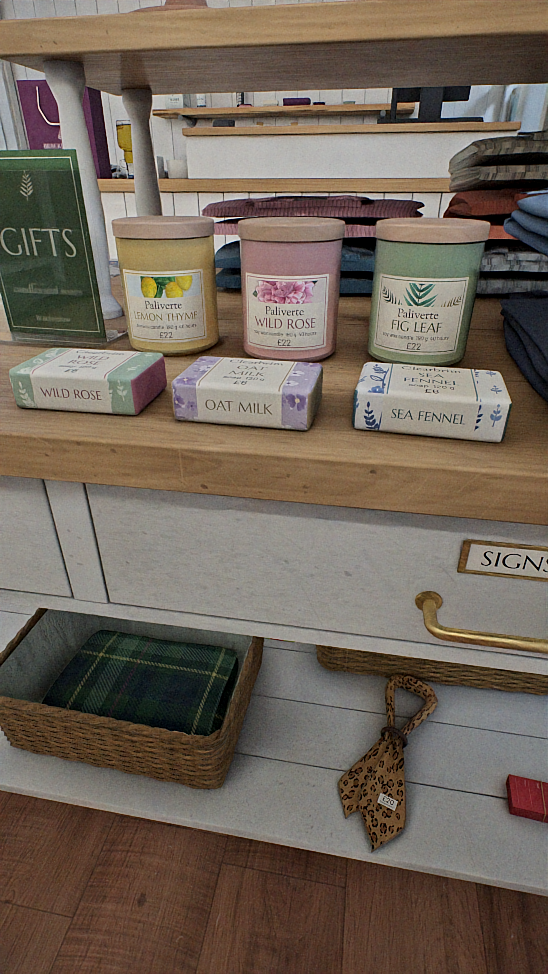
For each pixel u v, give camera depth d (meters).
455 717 0.821
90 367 0.343
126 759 0.713
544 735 0.794
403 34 0.403
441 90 1.850
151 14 0.424
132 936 0.737
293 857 0.823
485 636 0.335
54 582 0.427
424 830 0.678
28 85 1.855
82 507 0.382
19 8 3.321
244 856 0.824
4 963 0.712
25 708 0.686
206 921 0.752
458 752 0.771
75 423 0.332
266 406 0.315
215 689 0.820
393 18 0.400
